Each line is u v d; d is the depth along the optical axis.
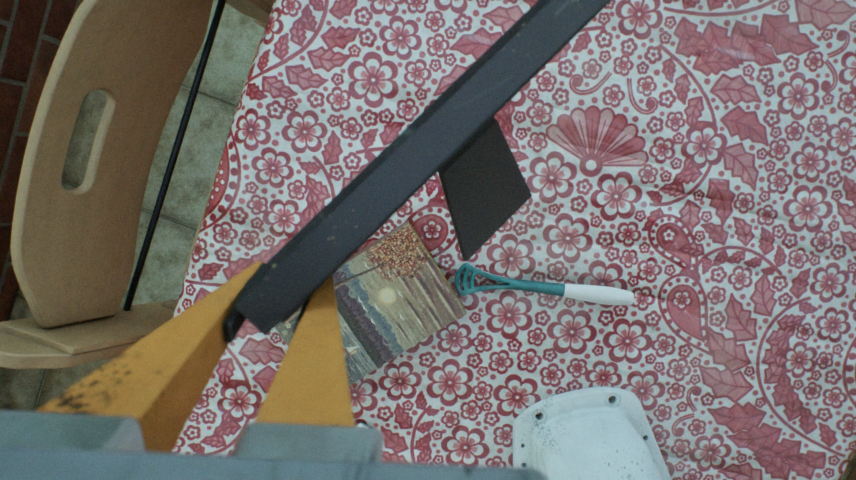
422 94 0.456
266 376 0.488
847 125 0.471
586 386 0.499
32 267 0.452
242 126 0.450
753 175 0.475
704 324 0.494
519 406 0.500
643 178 0.472
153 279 1.225
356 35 0.447
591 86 0.460
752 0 0.453
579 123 0.464
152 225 0.564
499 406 0.499
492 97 0.121
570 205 0.474
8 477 0.053
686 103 0.464
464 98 0.120
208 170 1.194
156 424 0.085
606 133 0.466
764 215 0.481
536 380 0.497
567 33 0.124
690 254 0.484
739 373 0.502
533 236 0.477
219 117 1.178
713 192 0.476
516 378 0.496
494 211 0.217
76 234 0.487
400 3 0.445
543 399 0.500
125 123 0.498
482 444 0.504
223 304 0.117
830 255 0.488
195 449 0.495
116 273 0.542
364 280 0.456
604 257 0.482
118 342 0.511
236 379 0.488
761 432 0.512
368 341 0.463
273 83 0.443
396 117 0.458
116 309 0.548
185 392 0.096
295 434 0.077
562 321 0.489
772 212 0.481
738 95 0.465
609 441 0.448
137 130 0.514
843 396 0.505
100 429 0.074
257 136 0.449
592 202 0.474
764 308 0.494
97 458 0.056
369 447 0.076
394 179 0.118
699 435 0.510
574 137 0.465
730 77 0.462
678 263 0.485
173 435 0.092
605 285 0.486
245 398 0.490
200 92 1.172
